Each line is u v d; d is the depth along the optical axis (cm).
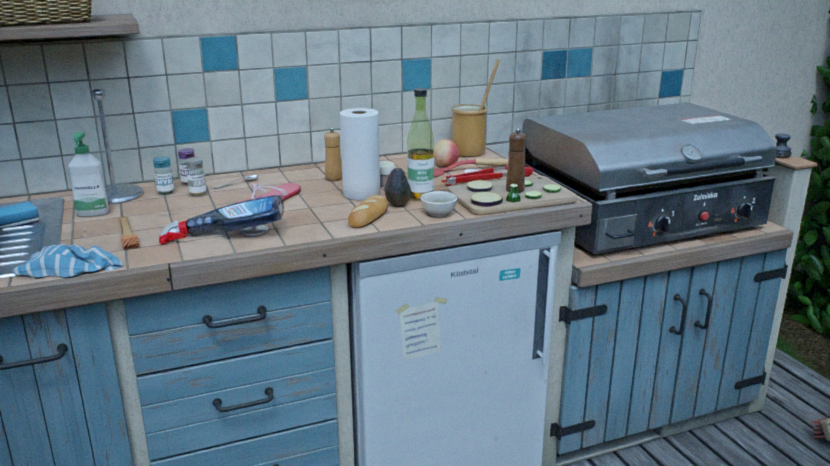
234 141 221.0
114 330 168.2
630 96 267.7
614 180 207.5
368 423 196.5
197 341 174.3
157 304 167.6
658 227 216.5
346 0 221.8
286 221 186.5
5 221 182.3
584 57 255.2
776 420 260.4
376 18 227.0
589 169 209.5
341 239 175.5
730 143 222.5
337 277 184.4
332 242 174.1
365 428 197.2
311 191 207.8
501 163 226.4
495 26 239.1
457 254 188.2
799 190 233.9
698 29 268.6
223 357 178.1
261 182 215.1
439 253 186.1
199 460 185.4
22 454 168.1
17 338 158.8
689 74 274.0
